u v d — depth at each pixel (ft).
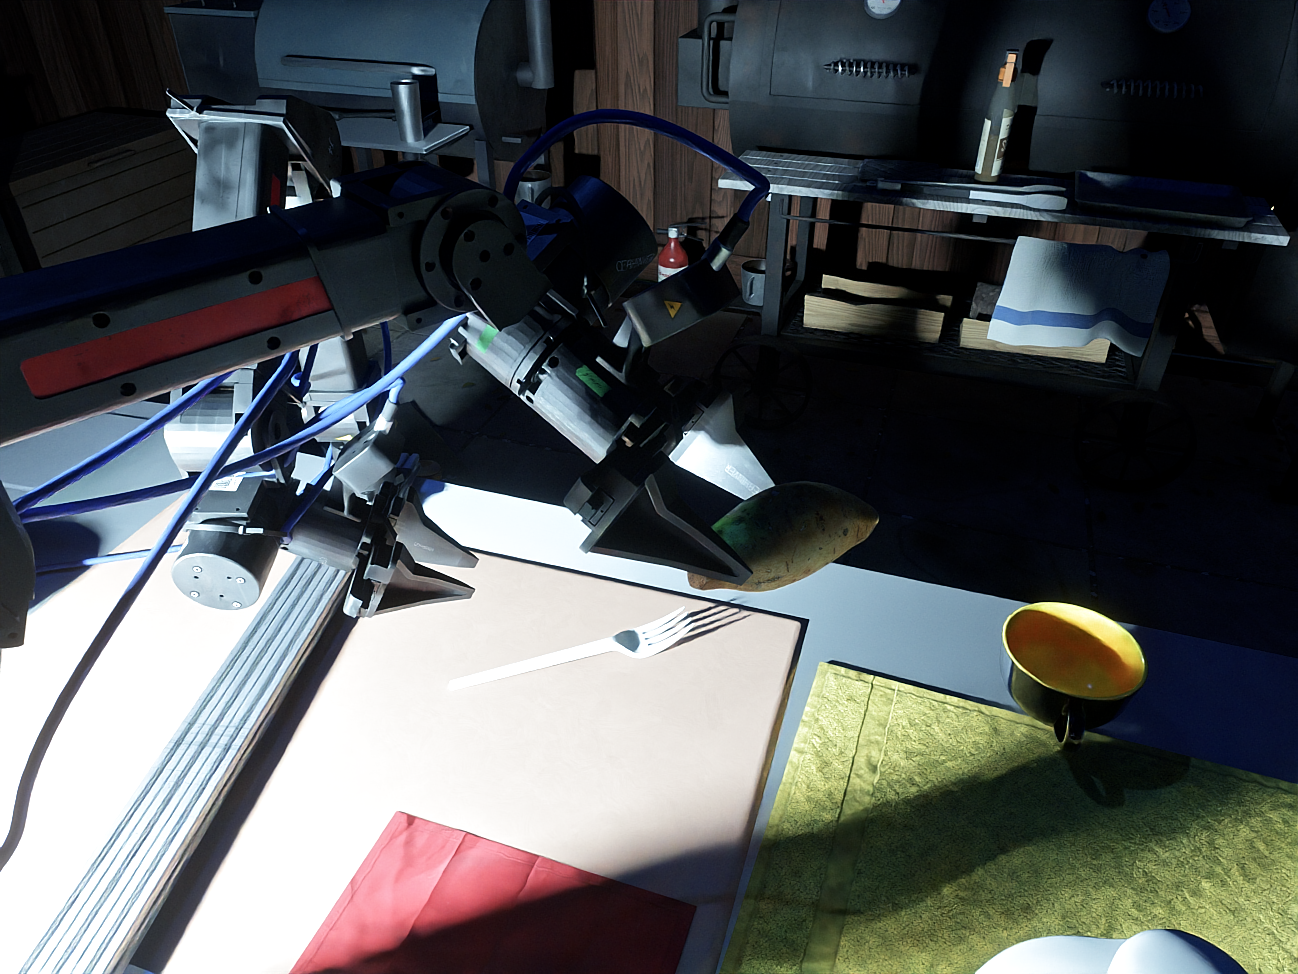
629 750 2.436
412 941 2.008
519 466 8.894
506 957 1.980
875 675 2.657
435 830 2.236
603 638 2.780
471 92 8.817
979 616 2.859
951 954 1.974
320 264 1.303
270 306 1.293
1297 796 2.300
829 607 2.893
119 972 1.937
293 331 1.327
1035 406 9.839
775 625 2.826
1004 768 2.372
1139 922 2.032
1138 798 2.297
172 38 13.064
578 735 2.477
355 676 2.652
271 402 2.234
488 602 2.911
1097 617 2.526
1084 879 2.117
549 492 8.538
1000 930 2.018
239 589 2.186
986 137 6.819
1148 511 8.293
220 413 2.129
